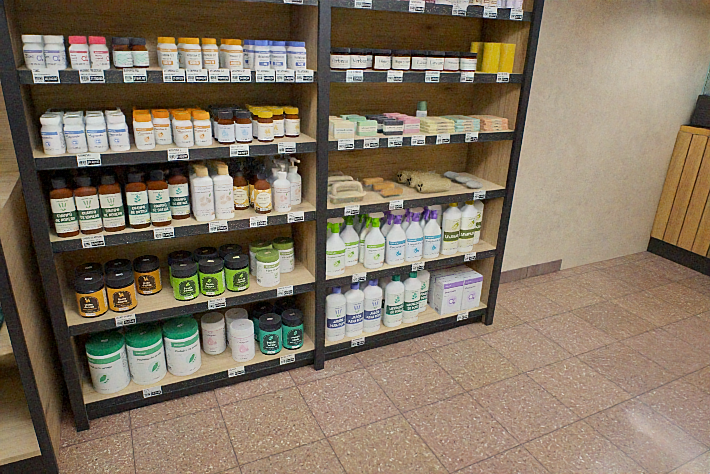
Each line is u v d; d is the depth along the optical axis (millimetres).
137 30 1670
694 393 2061
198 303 1784
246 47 1691
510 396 2008
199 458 1652
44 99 1621
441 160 2425
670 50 2909
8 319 1326
